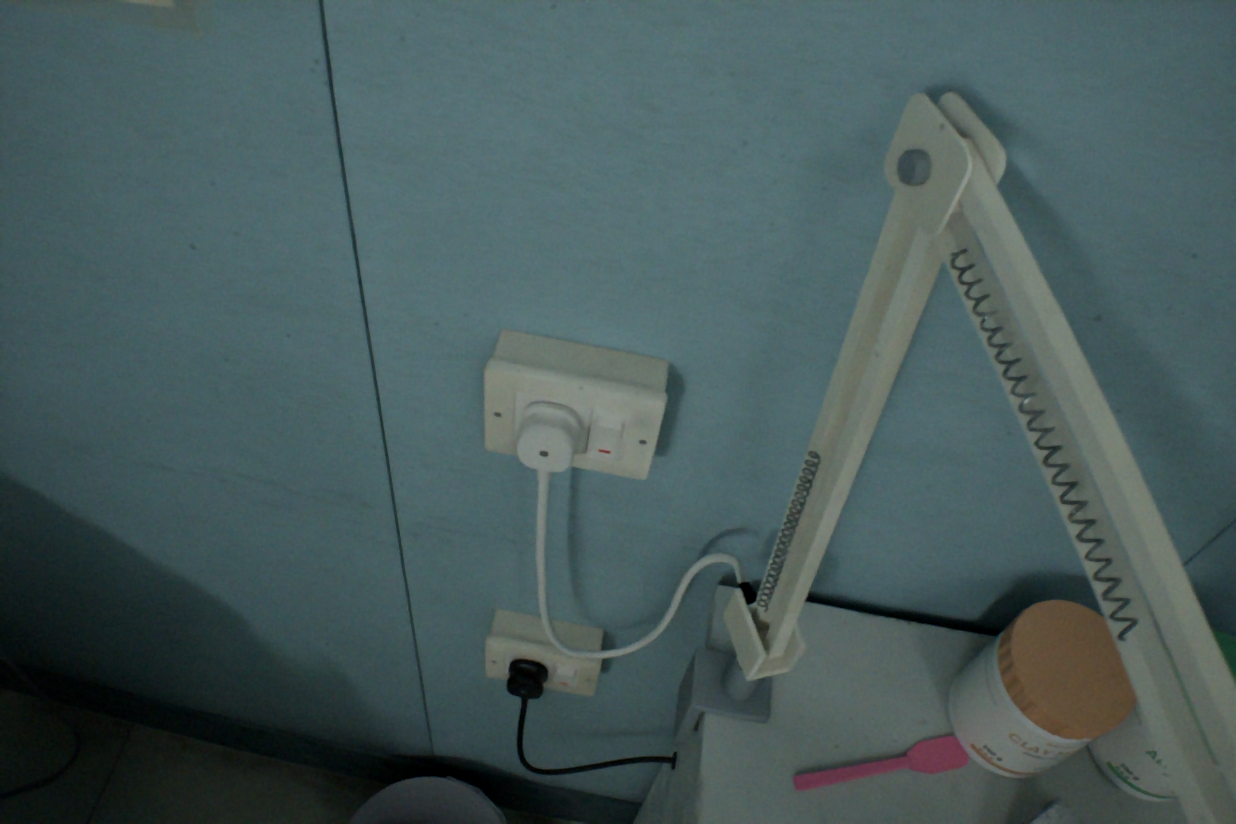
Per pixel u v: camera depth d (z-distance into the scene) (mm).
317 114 454
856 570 712
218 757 1388
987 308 333
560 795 1292
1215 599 671
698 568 661
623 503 689
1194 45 356
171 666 1160
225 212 516
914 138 356
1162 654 279
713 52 397
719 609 717
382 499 738
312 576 872
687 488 660
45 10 425
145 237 541
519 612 863
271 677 1120
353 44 420
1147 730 608
